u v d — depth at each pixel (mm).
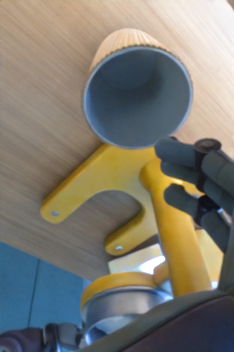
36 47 341
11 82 365
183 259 313
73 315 1803
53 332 617
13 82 365
